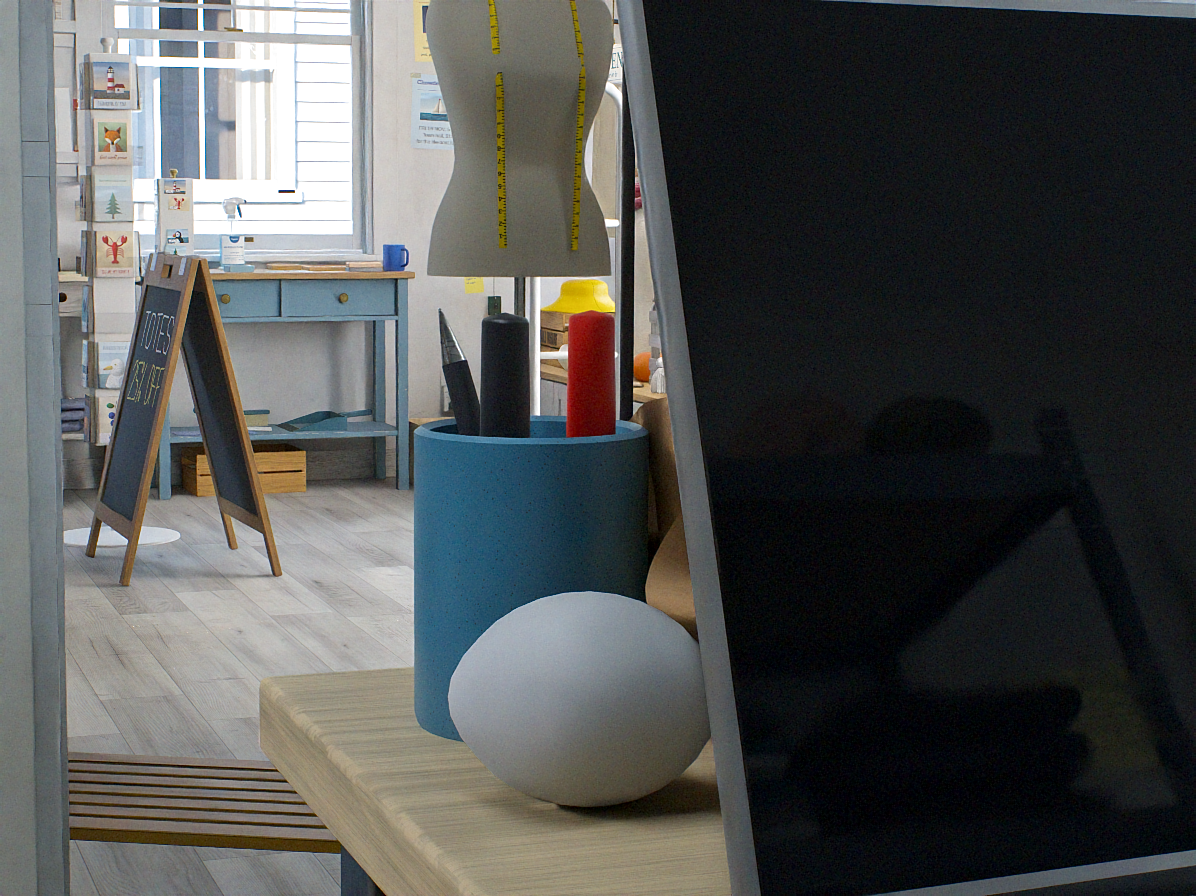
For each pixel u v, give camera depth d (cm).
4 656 209.7
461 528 72.7
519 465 71.8
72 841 372.2
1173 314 56.1
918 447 52.3
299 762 76.9
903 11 54.8
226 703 473.6
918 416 52.5
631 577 74.1
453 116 462.5
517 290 473.0
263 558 661.9
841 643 50.3
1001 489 52.9
